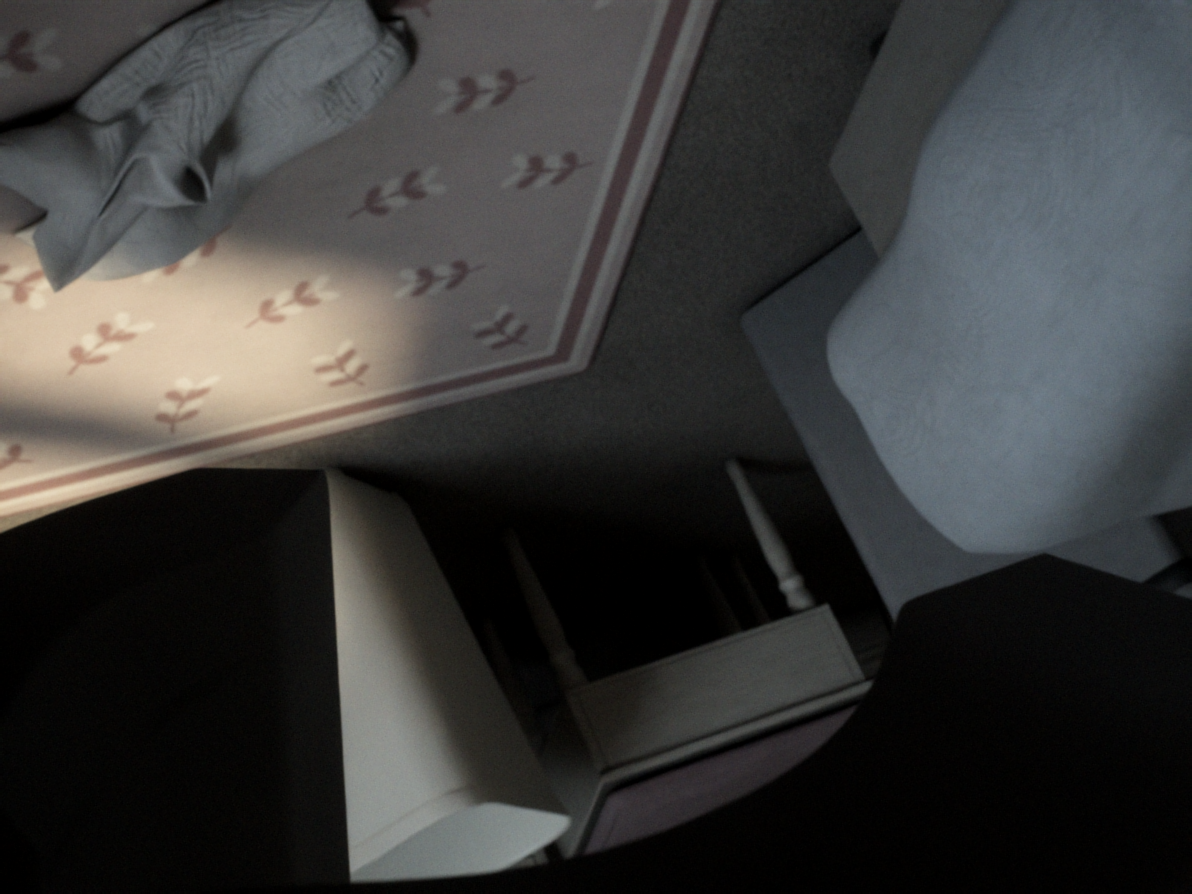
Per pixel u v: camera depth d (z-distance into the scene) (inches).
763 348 106.66
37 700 5.10
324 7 72.99
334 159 83.38
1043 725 5.00
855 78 94.39
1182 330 72.33
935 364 82.19
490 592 125.68
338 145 82.72
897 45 86.00
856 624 155.06
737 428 120.50
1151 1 66.29
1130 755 4.88
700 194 97.38
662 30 85.07
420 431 105.49
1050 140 71.49
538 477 115.31
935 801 4.57
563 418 110.65
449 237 91.47
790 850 4.36
